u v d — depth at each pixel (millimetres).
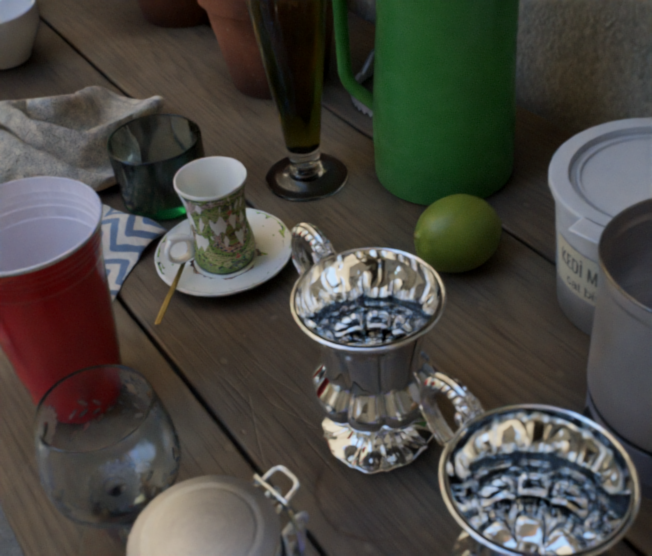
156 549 393
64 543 597
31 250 662
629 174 666
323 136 936
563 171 667
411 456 622
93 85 1052
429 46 744
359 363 556
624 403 556
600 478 481
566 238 664
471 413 484
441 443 523
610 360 552
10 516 617
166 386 693
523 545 534
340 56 868
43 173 858
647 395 538
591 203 642
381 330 637
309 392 677
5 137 867
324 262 597
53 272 575
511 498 517
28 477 640
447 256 727
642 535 570
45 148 876
